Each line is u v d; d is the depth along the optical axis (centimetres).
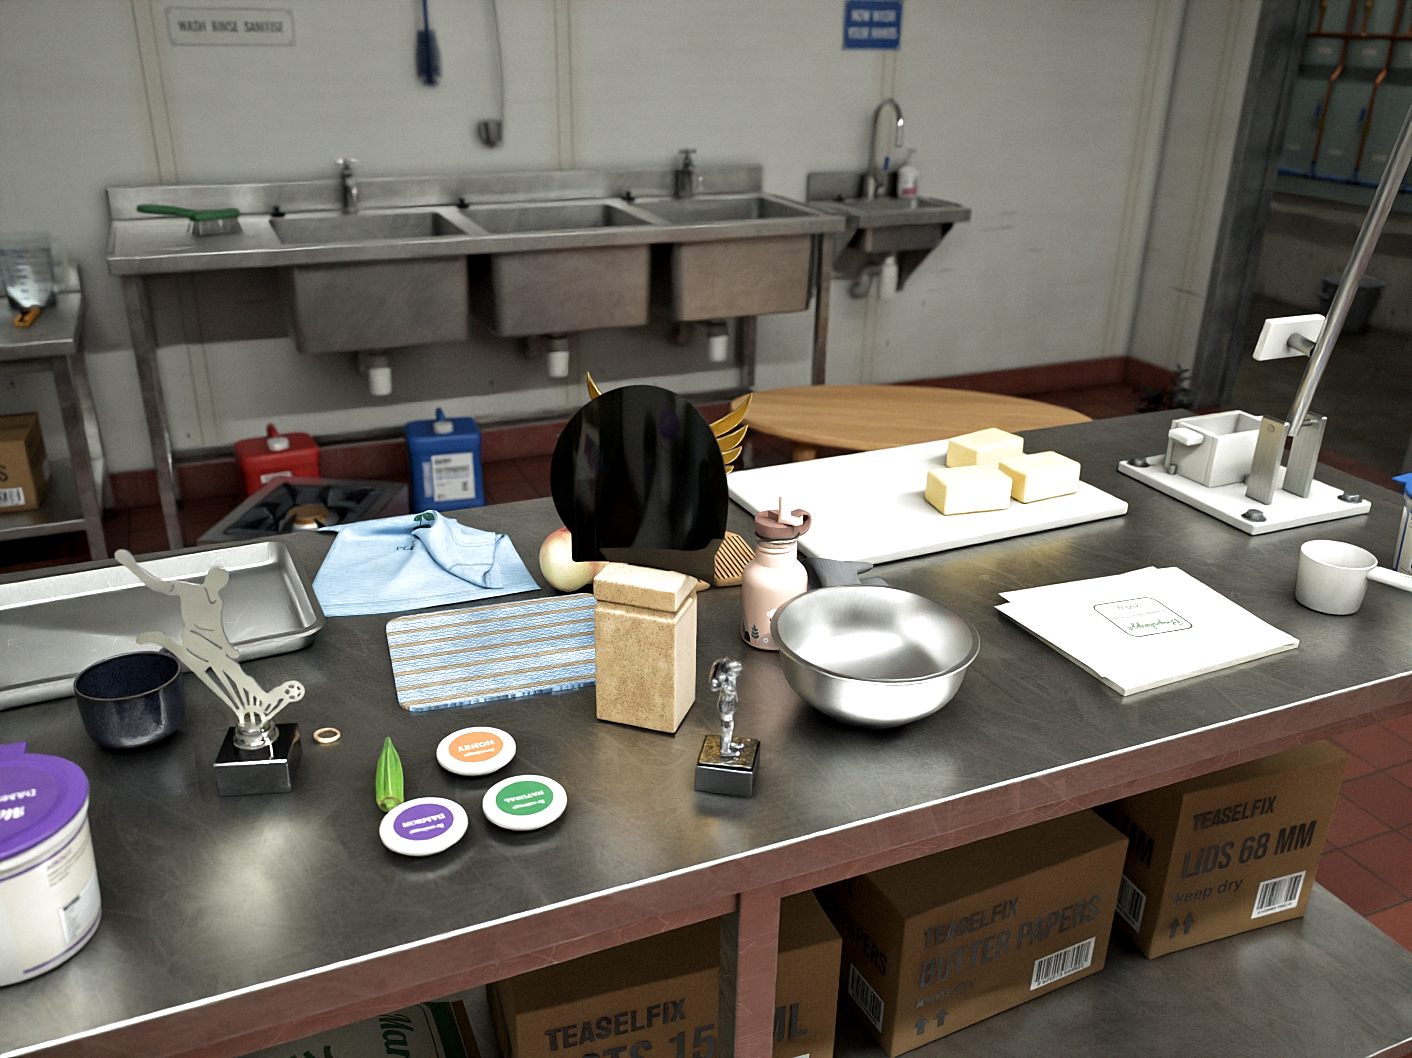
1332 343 154.1
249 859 94.7
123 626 129.2
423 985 92.3
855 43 418.0
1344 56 619.9
